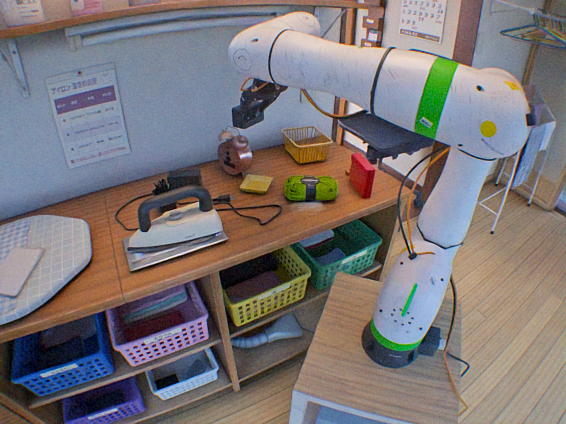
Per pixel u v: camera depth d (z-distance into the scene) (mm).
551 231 2020
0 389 622
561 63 1815
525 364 1204
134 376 1106
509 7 1592
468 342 1344
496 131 374
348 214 916
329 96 1295
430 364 712
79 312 620
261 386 1213
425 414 606
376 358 721
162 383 1061
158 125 1011
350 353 751
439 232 694
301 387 679
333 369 716
